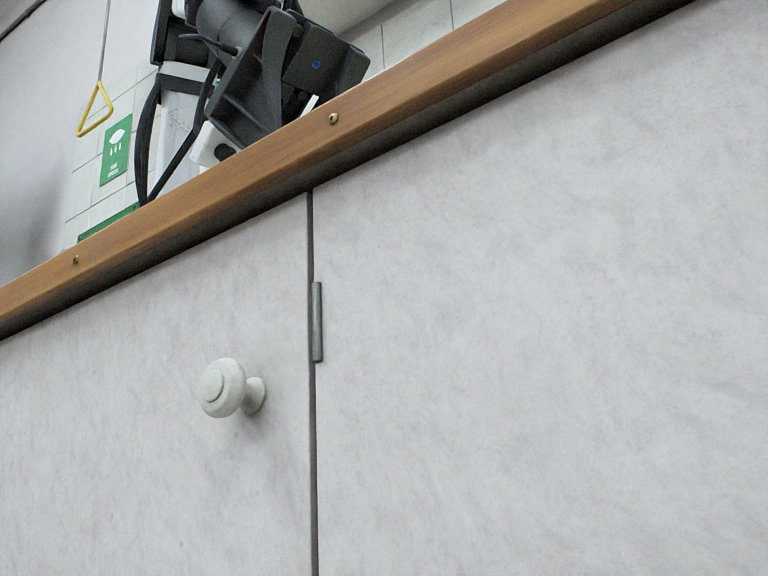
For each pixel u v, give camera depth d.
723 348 0.304
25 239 2.227
